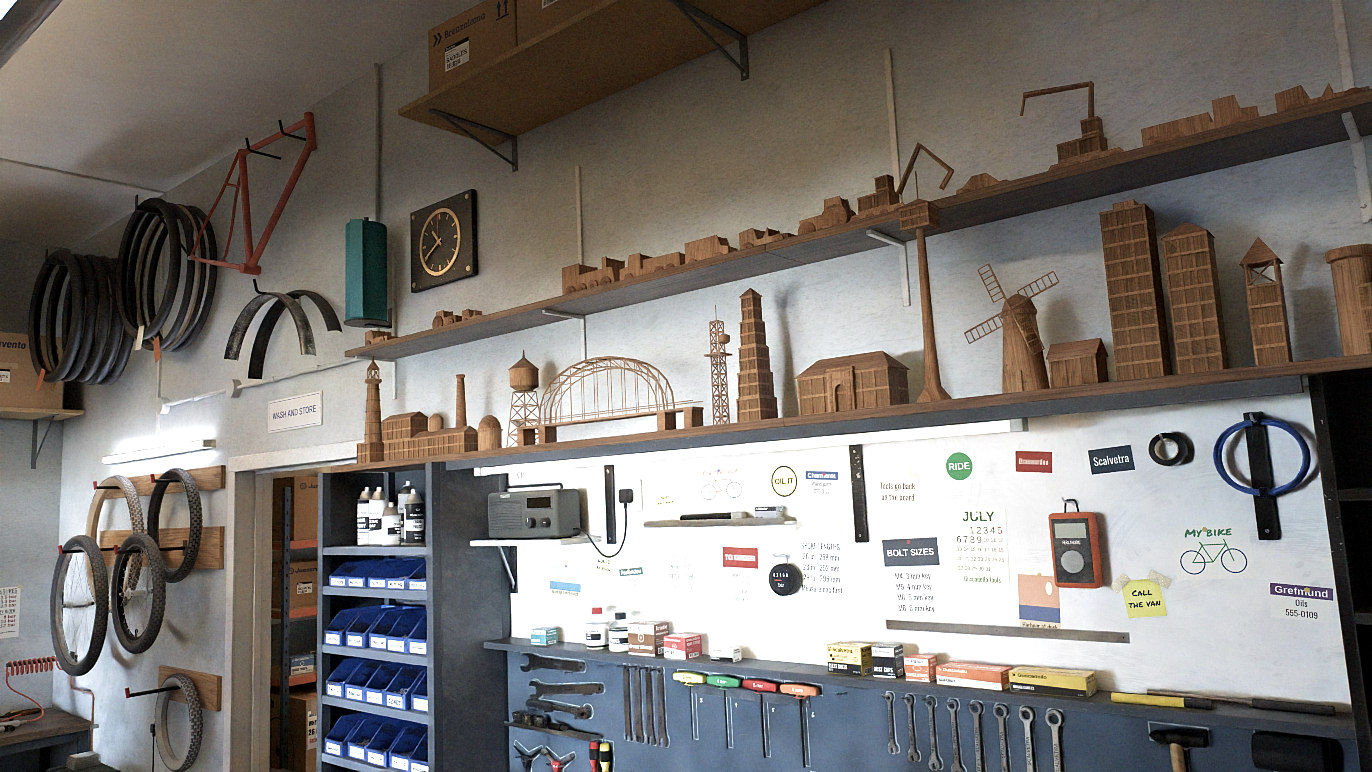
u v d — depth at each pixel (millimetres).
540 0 2362
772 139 2272
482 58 2518
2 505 5172
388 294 3319
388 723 2803
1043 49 1856
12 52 2256
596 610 2440
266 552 4035
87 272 4606
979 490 1864
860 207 1973
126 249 4489
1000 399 1623
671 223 2467
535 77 2517
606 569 2512
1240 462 1576
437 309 3120
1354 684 1305
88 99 3638
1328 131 1476
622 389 2540
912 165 1932
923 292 1759
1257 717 1454
